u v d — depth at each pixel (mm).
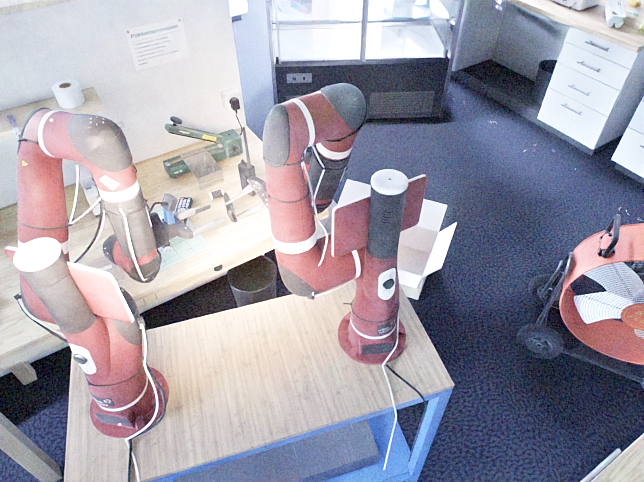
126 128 1925
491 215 3118
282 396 1355
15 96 1641
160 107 1949
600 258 2009
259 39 4995
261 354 1449
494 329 2512
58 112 1056
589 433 2131
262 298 2410
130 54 1762
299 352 1453
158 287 1578
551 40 3915
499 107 4040
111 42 1703
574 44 3269
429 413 1518
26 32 1548
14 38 1540
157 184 1932
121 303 995
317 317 1542
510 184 3336
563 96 3490
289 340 1483
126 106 1871
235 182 1938
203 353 1452
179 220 1520
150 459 1238
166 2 1722
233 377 1397
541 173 3419
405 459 1913
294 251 1140
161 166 2014
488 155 3571
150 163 2029
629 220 3079
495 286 2710
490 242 2949
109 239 1362
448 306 2616
